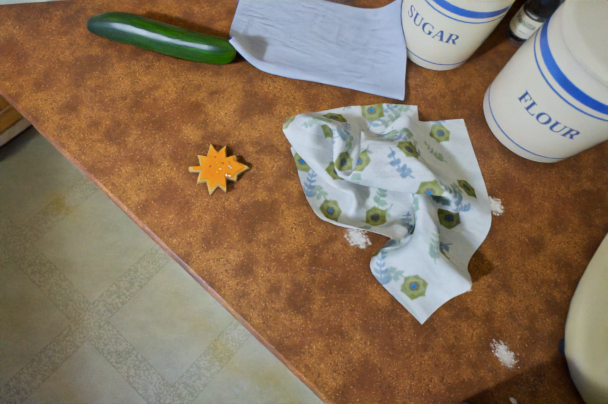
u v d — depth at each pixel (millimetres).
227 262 421
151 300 1259
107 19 474
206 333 1239
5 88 470
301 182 454
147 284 1275
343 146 449
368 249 439
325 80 502
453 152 490
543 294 439
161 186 444
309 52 523
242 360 1221
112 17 473
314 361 395
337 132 442
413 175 427
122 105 475
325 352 398
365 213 450
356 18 550
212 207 441
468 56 515
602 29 362
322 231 442
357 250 438
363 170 427
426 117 507
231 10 540
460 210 448
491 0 415
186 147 463
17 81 474
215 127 476
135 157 454
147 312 1246
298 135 456
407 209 455
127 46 505
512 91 449
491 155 495
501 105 473
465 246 447
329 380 390
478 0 417
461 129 504
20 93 469
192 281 1290
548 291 440
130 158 453
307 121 452
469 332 417
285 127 474
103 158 450
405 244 435
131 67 495
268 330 401
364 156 428
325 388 387
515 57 453
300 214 447
